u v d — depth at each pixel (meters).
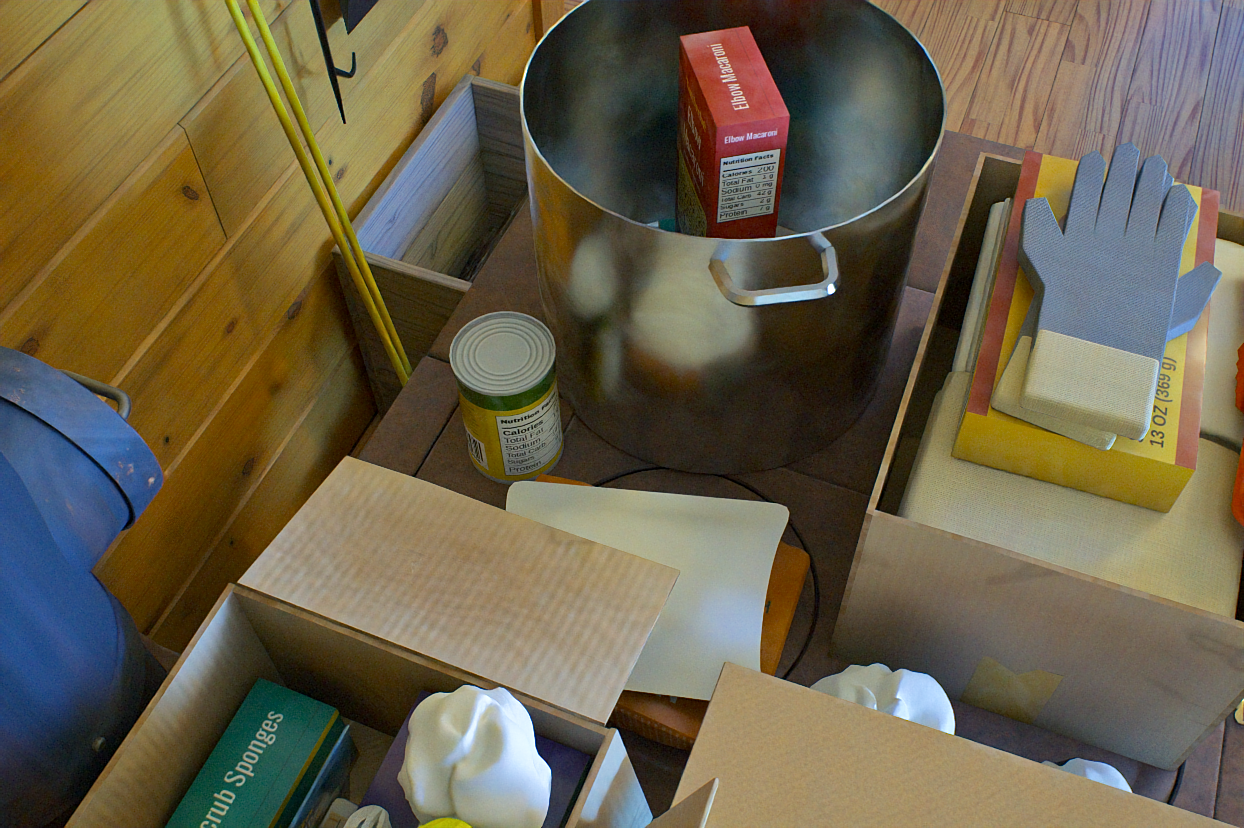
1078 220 0.737
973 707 0.811
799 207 1.046
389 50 1.660
